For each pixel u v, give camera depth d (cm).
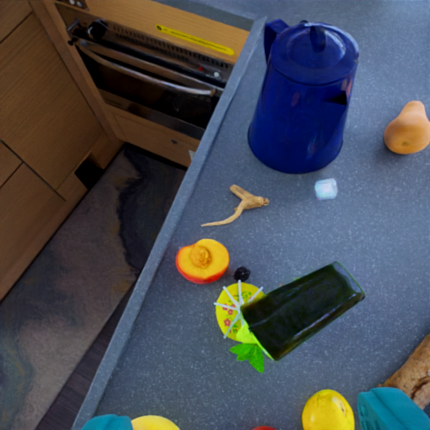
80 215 164.1
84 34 109.7
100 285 151.6
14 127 117.8
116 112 147.0
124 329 54.0
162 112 125.2
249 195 61.2
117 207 164.6
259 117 58.1
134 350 54.2
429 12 76.2
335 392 47.4
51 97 125.2
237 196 62.8
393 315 54.1
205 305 56.1
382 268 56.8
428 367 47.3
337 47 46.8
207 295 56.7
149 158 173.4
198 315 55.6
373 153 64.5
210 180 64.2
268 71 50.5
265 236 59.8
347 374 51.5
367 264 57.2
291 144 57.3
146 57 105.5
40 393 137.3
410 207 60.3
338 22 76.5
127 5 91.3
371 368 51.6
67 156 146.2
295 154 59.2
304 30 48.3
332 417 44.6
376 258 57.5
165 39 95.6
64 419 134.2
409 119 59.0
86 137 150.9
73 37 109.4
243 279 55.7
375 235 58.9
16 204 134.2
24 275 155.0
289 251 58.6
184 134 135.1
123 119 149.7
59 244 159.4
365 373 51.4
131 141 166.0
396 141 60.4
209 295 56.7
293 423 49.6
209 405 51.0
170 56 99.9
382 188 61.9
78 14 102.5
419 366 47.8
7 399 137.1
